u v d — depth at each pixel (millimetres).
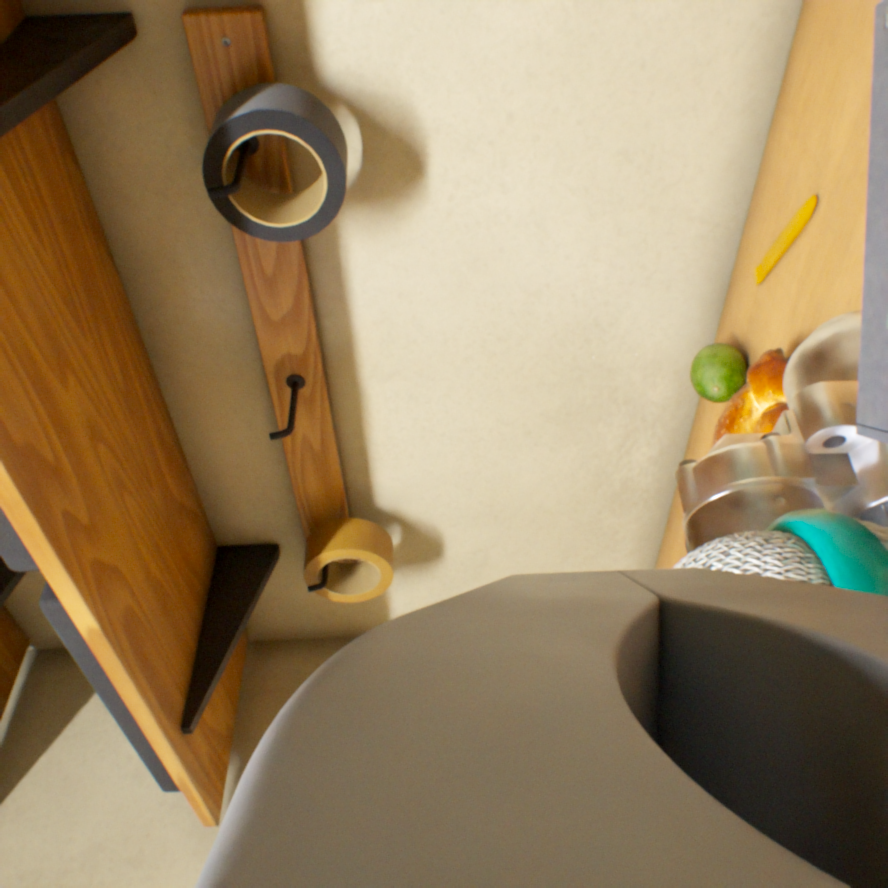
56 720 1182
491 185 736
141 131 693
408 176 728
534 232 771
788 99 663
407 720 53
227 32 622
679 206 756
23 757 1146
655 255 792
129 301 814
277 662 1237
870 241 294
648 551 1128
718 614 78
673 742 87
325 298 818
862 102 549
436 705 55
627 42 652
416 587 1174
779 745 72
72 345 683
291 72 662
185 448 963
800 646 69
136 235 763
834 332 443
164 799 1100
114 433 763
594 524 1083
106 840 1066
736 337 799
